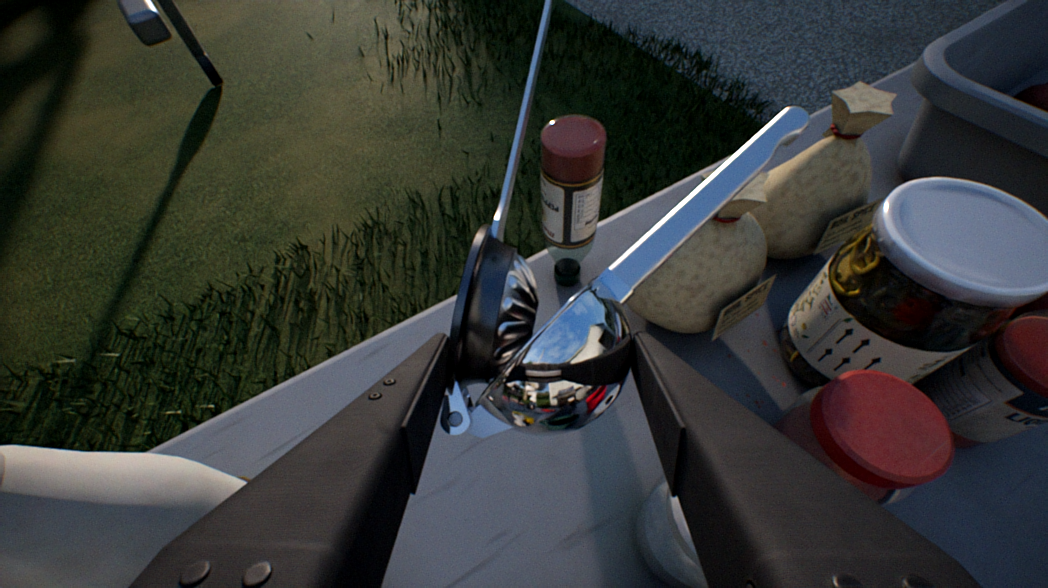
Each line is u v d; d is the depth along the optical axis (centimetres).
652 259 18.0
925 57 42.1
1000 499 32.7
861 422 24.5
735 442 10.6
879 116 33.7
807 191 38.3
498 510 34.5
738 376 39.2
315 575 7.7
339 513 8.9
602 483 35.1
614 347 15.4
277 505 9.1
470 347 15.7
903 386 25.4
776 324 41.8
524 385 14.8
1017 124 37.1
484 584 31.8
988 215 26.6
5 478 17.0
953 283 24.3
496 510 34.5
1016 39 49.6
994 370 29.1
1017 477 33.4
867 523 8.2
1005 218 26.4
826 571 7.4
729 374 39.4
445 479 36.0
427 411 14.1
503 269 16.1
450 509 34.7
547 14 20.7
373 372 41.7
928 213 26.9
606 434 37.2
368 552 9.4
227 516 8.8
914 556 7.6
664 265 34.0
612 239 48.8
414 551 33.3
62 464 18.8
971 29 43.7
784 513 8.5
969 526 31.9
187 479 22.8
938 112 43.0
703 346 41.0
